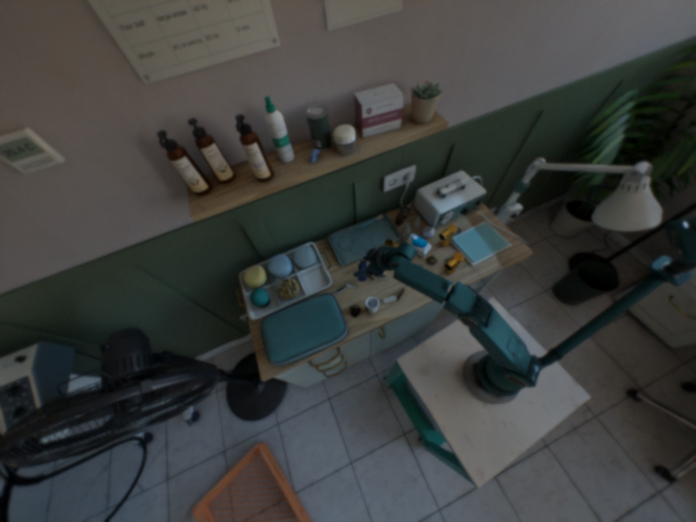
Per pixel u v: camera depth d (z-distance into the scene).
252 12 0.515
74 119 0.535
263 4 0.512
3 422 0.812
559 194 2.039
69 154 0.578
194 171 0.635
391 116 0.725
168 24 0.482
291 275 1.044
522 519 1.179
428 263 1.038
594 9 0.835
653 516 1.144
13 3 0.401
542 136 1.293
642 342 1.509
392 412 1.451
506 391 0.680
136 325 1.164
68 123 0.537
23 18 0.415
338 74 0.675
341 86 0.702
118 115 0.559
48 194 0.622
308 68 0.636
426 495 1.255
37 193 0.612
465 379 0.781
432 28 0.680
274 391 1.541
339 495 1.287
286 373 1.009
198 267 1.031
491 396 0.724
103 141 0.584
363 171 0.971
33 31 0.429
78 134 0.557
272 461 1.372
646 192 0.800
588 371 1.460
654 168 1.240
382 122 0.732
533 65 0.914
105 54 0.482
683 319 1.330
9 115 0.493
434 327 1.676
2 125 0.500
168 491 1.365
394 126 0.754
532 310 1.670
